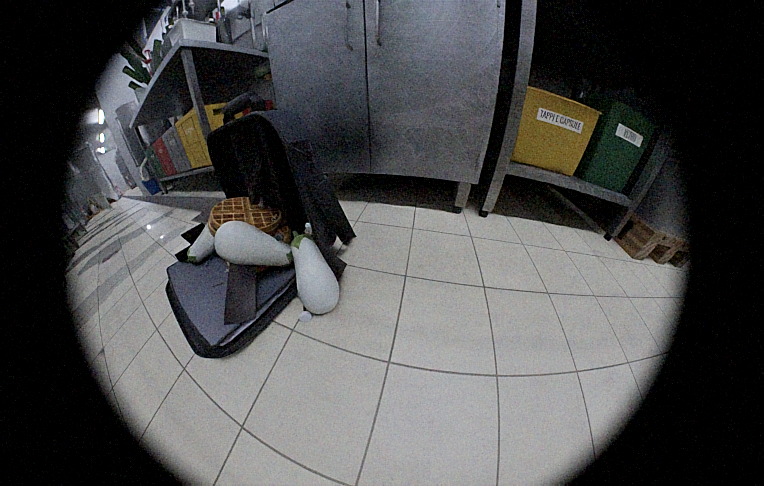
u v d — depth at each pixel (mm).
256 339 239
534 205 610
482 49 236
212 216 275
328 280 270
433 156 441
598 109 245
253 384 178
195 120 561
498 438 112
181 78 506
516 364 187
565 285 282
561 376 147
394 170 500
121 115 666
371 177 857
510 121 329
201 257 308
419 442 128
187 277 272
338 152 506
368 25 259
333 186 778
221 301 245
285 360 217
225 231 208
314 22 264
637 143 195
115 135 766
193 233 299
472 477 81
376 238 461
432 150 431
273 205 386
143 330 189
